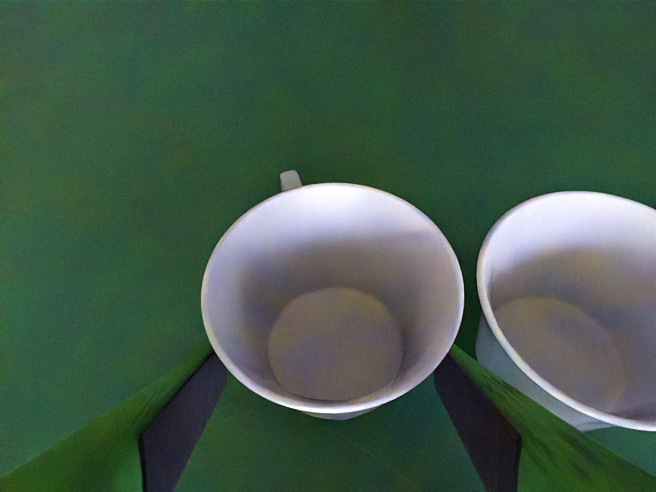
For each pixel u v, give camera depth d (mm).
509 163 296
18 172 302
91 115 333
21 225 276
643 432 201
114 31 398
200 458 200
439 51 368
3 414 212
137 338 233
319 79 351
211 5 418
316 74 354
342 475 194
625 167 291
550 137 308
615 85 339
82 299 246
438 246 167
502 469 97
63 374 223
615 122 316
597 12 397
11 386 220
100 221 277
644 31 379
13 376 223
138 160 306
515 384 163
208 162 303
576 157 297
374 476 194
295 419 208
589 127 313
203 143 313
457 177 290
